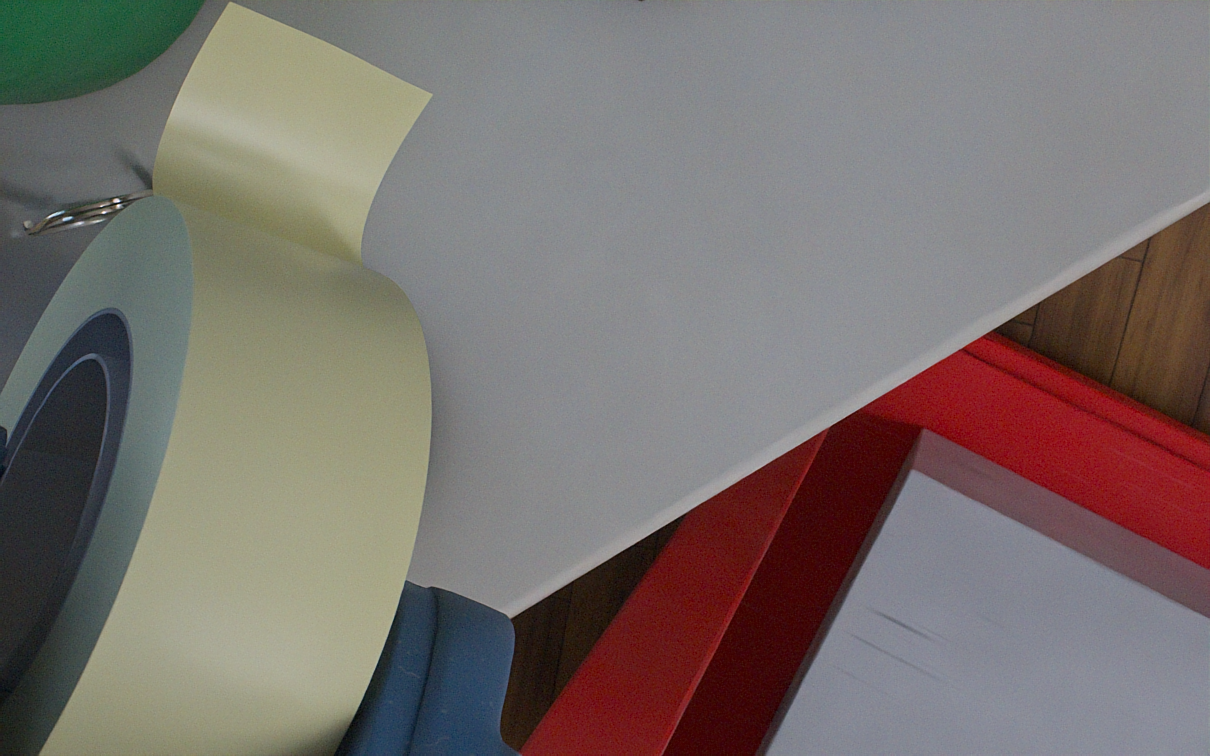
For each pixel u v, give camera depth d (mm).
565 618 1295
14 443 131
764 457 336
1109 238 308
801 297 324
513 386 343
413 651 112
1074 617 936
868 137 313
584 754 372
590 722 385
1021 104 305
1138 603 926
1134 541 999
